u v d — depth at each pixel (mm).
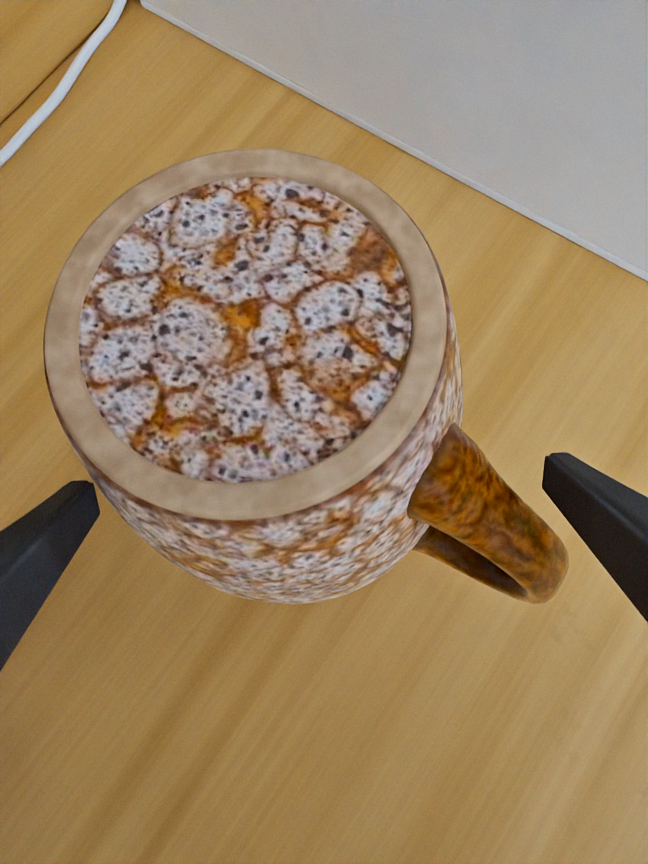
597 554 89
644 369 181
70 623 170
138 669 165
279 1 188
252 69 225
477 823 149
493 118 173
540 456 175
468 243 197
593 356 183
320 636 164
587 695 156
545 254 194
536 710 156
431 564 168
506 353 185
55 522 92
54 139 221
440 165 203
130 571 173
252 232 89
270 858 150
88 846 153
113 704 163
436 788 152
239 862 150
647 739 152
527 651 160
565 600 163
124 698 163
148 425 81
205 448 79
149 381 83
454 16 154
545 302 189
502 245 196
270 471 78
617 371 181
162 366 83
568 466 101
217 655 165
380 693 159
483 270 194
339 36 184
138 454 79
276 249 88
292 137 214
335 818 152
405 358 81
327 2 176
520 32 147
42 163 218
